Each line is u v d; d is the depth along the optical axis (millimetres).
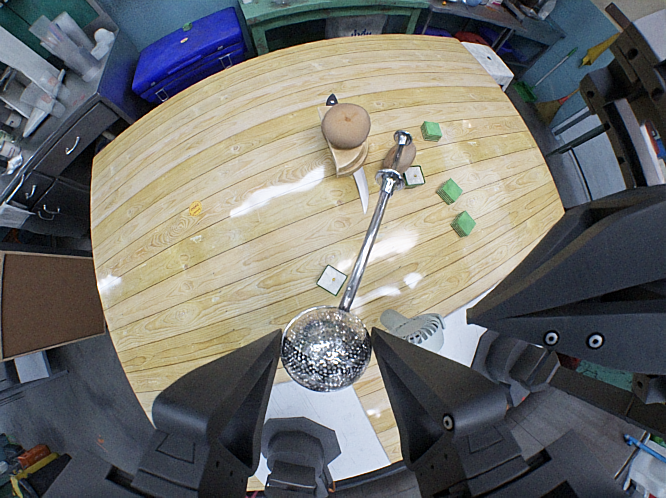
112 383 999
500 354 369
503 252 462
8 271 322
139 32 532
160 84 620
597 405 126
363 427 396
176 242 431
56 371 922
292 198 451
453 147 482
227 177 450
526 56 1138
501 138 499
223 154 455
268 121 468
